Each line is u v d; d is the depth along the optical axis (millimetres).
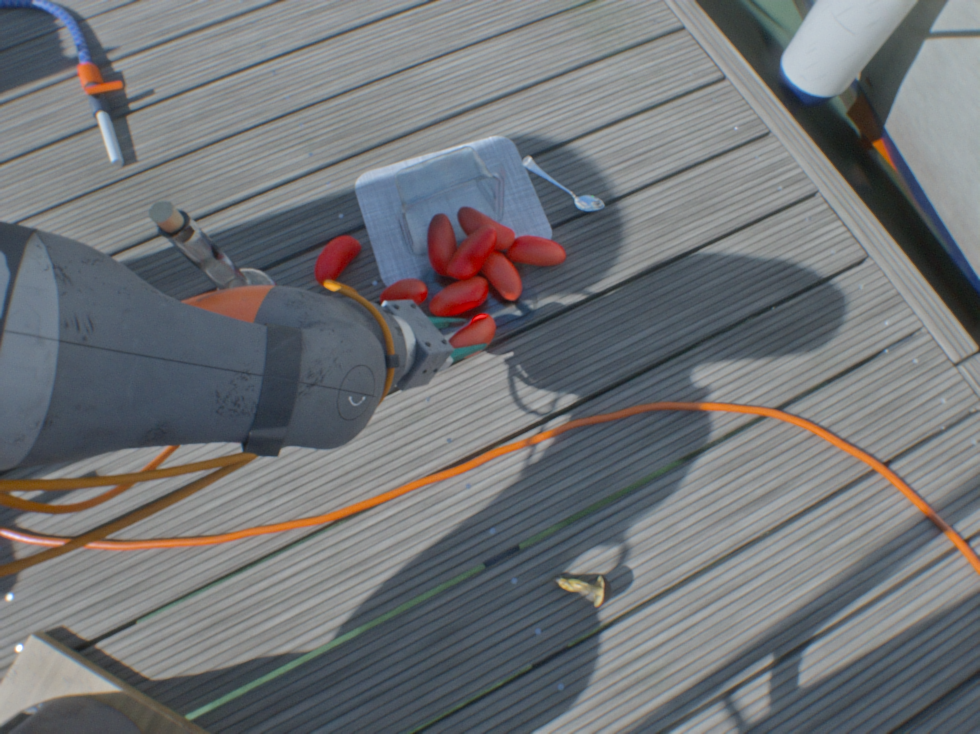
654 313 765
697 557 664
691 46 922
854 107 1419
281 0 962
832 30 996
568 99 884
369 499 676
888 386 733
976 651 629
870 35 975
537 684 619
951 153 1098
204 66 907
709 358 744
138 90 892
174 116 874
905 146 1268
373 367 426
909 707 611
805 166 845
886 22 951
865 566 659
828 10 986
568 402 725
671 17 943
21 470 694
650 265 789
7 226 273
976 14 908
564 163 844
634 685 619
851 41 991
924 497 685
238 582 652
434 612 644
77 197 831
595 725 606
